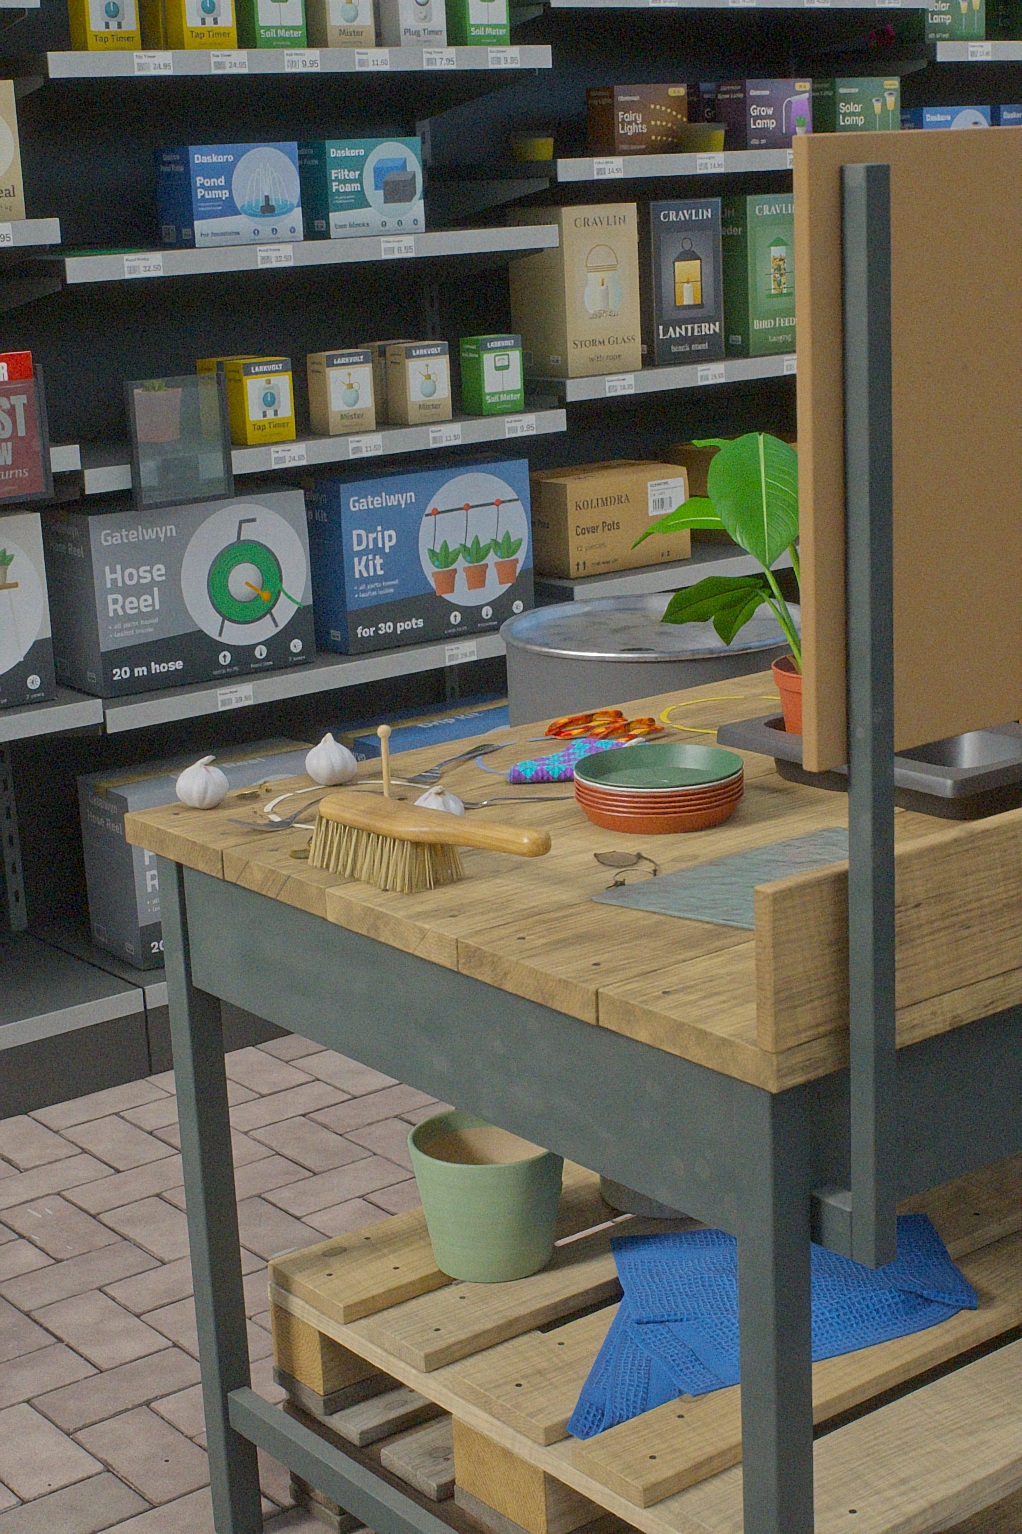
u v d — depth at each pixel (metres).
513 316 4.395
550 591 4.390
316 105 4.306
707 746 2.336
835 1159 1.773
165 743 4.342
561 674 3.431
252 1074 3.883
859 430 1.573
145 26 3.833
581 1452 2.152
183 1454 2.736
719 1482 2.131
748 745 2.359
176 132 4.145
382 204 4.022
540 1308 2.428
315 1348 2.505
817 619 1.602
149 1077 3.893
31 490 3.617
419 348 4.100
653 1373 2.274
